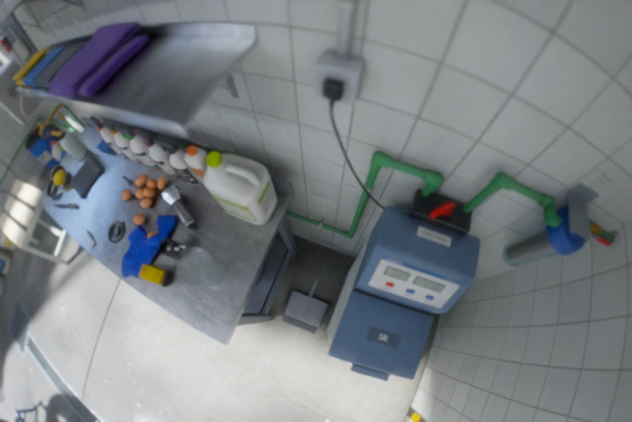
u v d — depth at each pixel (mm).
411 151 631
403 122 554
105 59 427
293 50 477
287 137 783
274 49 488
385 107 536
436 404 1091
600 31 167
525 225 681
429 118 511
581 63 232
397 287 754
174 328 1532
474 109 437
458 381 1025
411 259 687
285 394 1392
